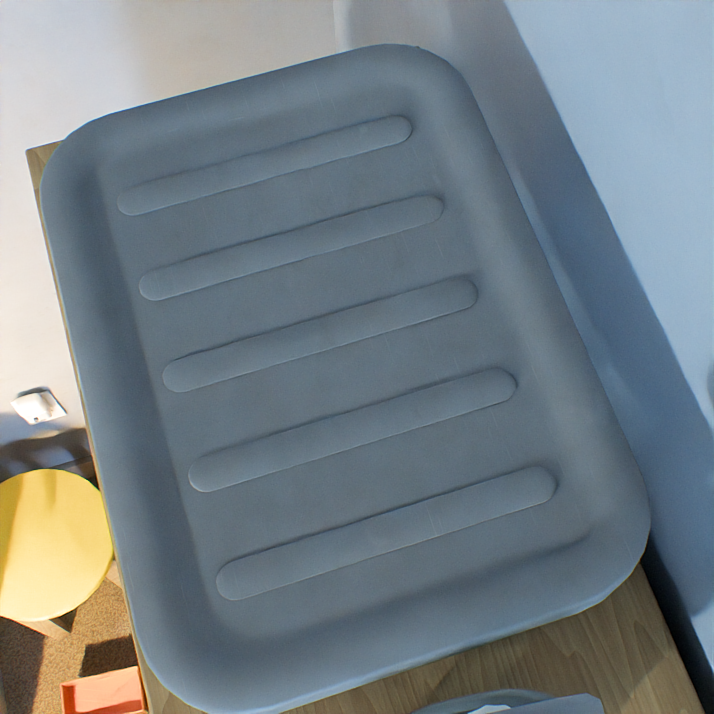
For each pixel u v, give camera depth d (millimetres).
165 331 540
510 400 522
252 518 500
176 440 516
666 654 622
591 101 552
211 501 503
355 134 585
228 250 557
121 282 552
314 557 489
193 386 526
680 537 612
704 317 495
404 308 541
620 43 497
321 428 515
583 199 606
